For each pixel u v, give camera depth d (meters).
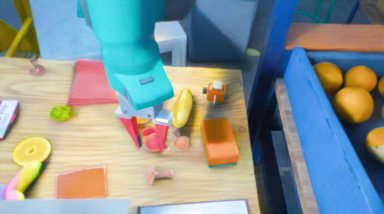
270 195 0.919
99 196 0.688
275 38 0.806
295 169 0.724
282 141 1.882
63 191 0.693
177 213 0.674
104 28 0.452
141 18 0.453
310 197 0.669
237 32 2.114
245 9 1.994
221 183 0.729
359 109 0.722
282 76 0.912
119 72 0.495
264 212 1.165
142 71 0.498
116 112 0.604
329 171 0.607
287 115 0.810
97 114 0.838
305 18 2.717
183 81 0.936
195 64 2.277
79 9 1.209
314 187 0.670
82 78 0.907
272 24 0.785
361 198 0.504
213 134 0.764
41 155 0.742
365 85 0.798
